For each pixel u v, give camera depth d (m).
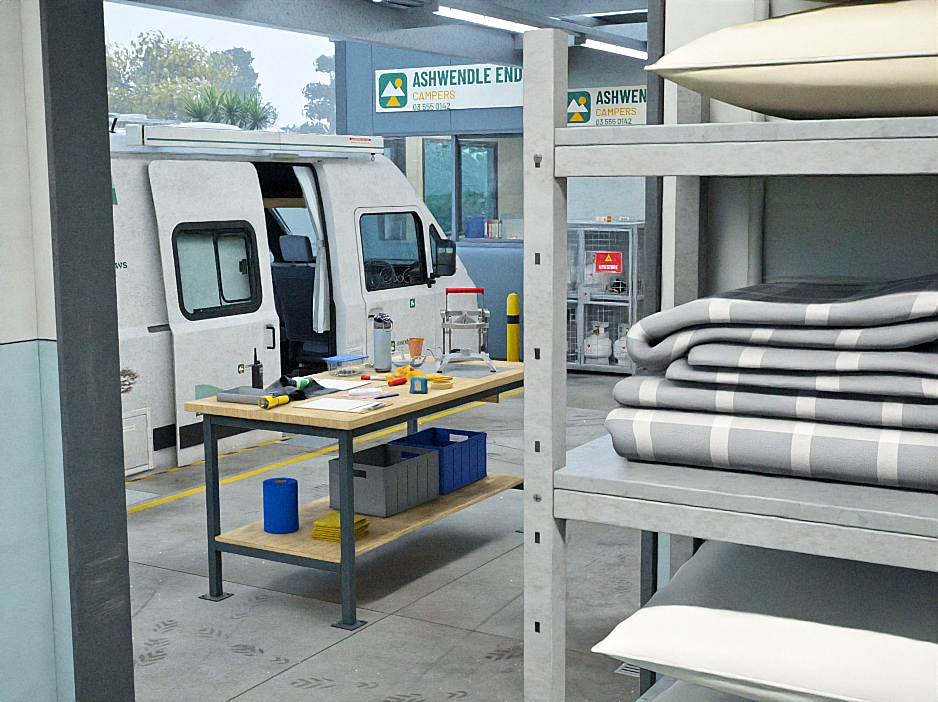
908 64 1.122
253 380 5.095
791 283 1.519
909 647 1.212
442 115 11.851
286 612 4.825
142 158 7.301
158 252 7.334
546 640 1.347
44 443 2.437
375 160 9.371
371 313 9.178
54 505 2.444
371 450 5.569
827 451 1.246
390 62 12.073
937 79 1.117
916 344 1.225
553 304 1.297
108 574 2.497
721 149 1.186
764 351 1.287
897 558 1.149
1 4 2.286
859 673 1.209
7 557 2.377
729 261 1.694
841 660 1.222
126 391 7.082
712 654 1.271
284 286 9.304
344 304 8.864
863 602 1.283
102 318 2.440
